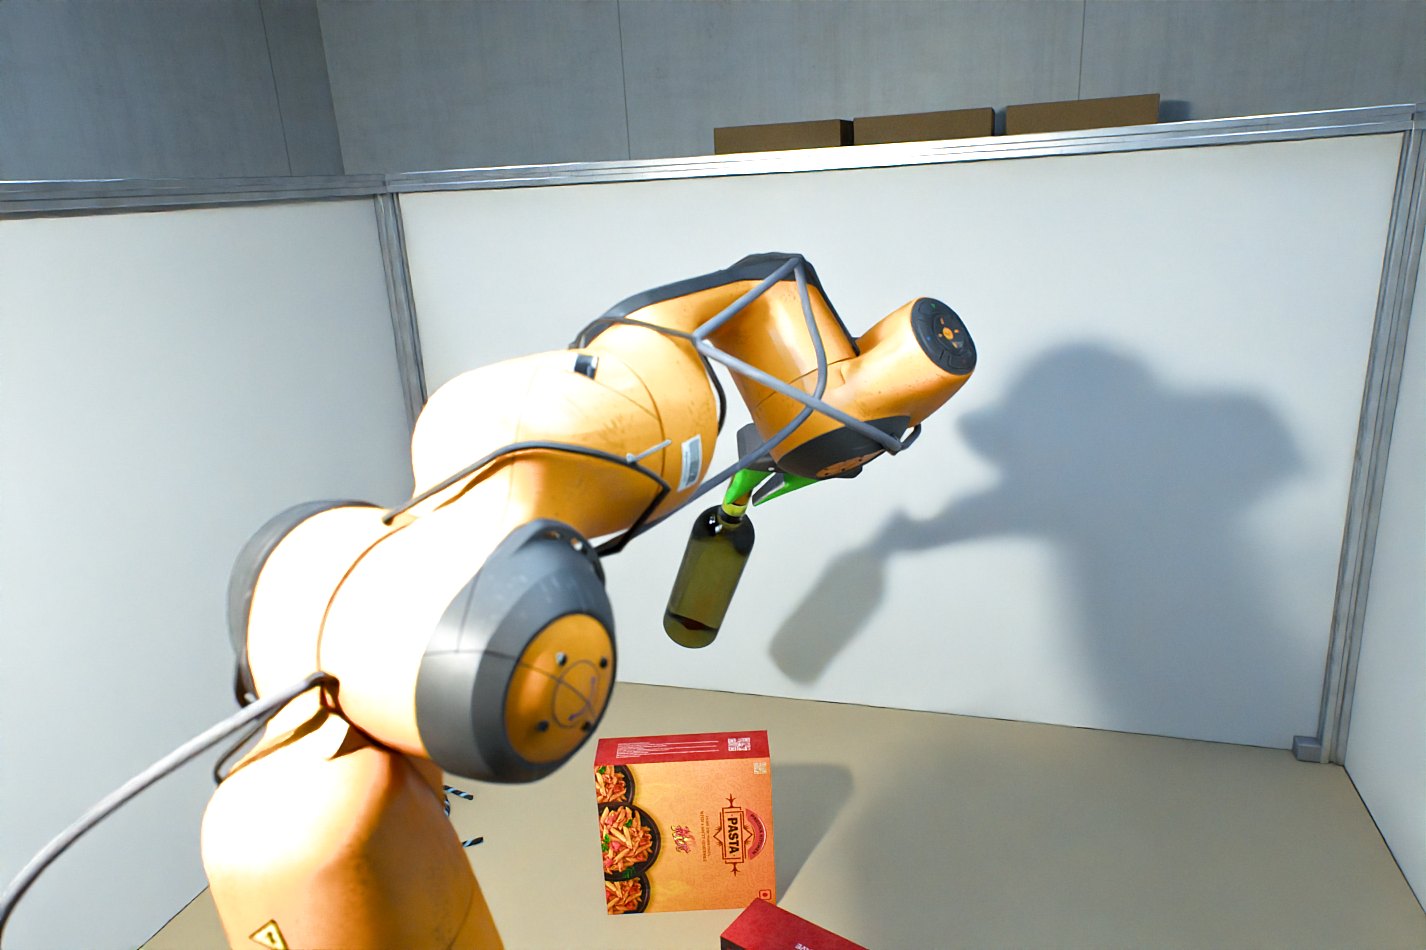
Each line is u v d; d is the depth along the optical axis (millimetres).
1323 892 1252
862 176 1465
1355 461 1389
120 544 1218
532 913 1281
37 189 1074
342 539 487
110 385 1198
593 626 458
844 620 1684
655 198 1561
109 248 1192
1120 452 1479
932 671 1666
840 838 1387
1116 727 1605
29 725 1117
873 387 754
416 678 428
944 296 1483
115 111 2370
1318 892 1252
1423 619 1232
